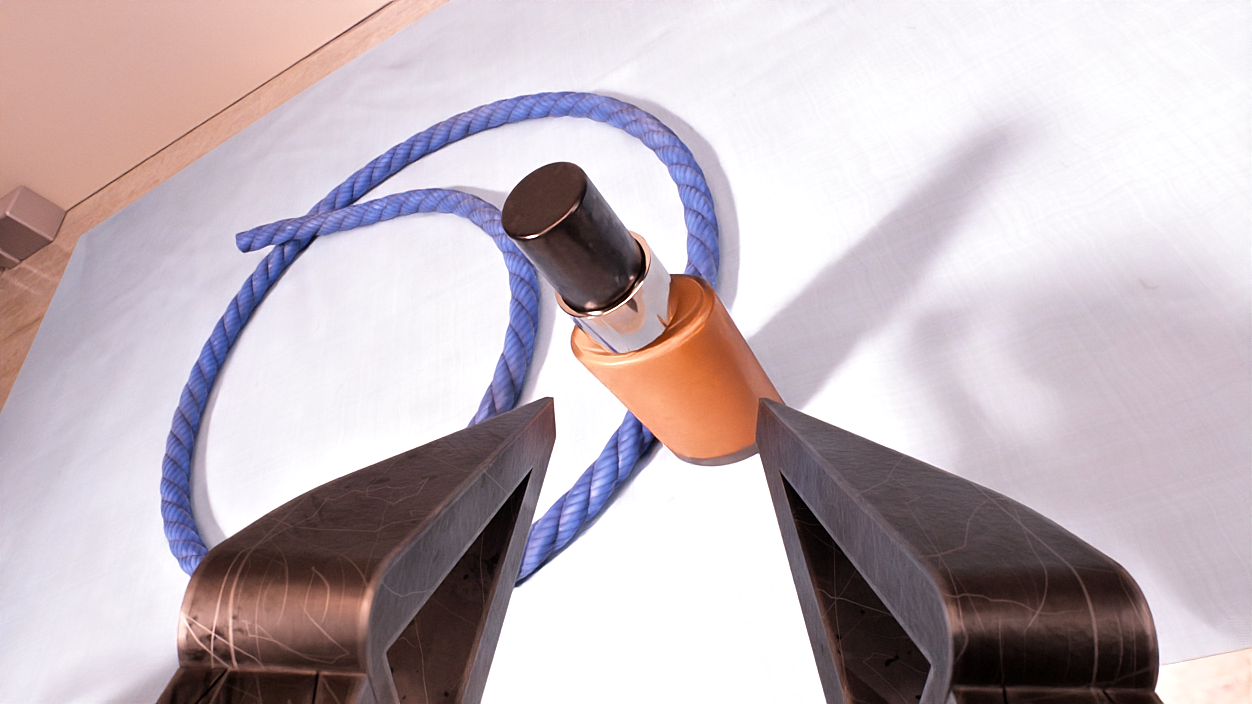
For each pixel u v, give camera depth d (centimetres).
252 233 37.4
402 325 31.8
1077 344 18.5
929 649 7.3
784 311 23.0
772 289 23.7
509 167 34.2
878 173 24.2
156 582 30.6
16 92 52.4
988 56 24.5
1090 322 18.7
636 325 15.4
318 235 39.2
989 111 23.4
